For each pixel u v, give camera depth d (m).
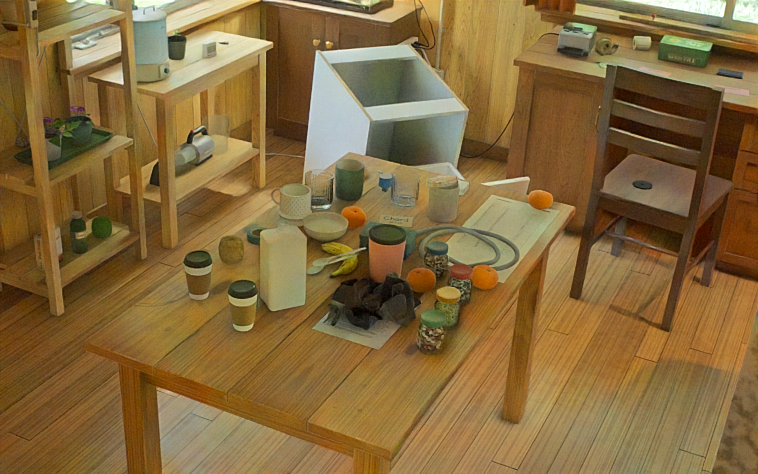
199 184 4.179
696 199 3.516
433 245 2.488
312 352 2.202
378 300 2.314
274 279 2.298
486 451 3.085
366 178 2.995
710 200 3.704
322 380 2.113
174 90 3.791
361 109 3.544
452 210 2.778
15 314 3.608
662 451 3.128
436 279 2.520
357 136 3.613
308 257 2.574
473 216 2.832
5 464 2.909
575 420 3.244
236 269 2.501
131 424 2.318
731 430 2.851
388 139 4.250
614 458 3.086
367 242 2.594
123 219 4.302
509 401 3.186
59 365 3.352
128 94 3.672
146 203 4.447
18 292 3.741
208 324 2.276
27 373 3.302
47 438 3.022
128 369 2.242
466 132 5.103
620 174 3.868
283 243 2.264
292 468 2.969
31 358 3.377
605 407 3.314
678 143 4.564
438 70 4.998
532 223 2.814
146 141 4.421
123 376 2.260
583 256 3.842
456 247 2.664
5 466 2.902
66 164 3.519
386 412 2.029
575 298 3.914
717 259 4.134
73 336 3.506
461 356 2.219
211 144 4.370
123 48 3.594
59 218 4.024
